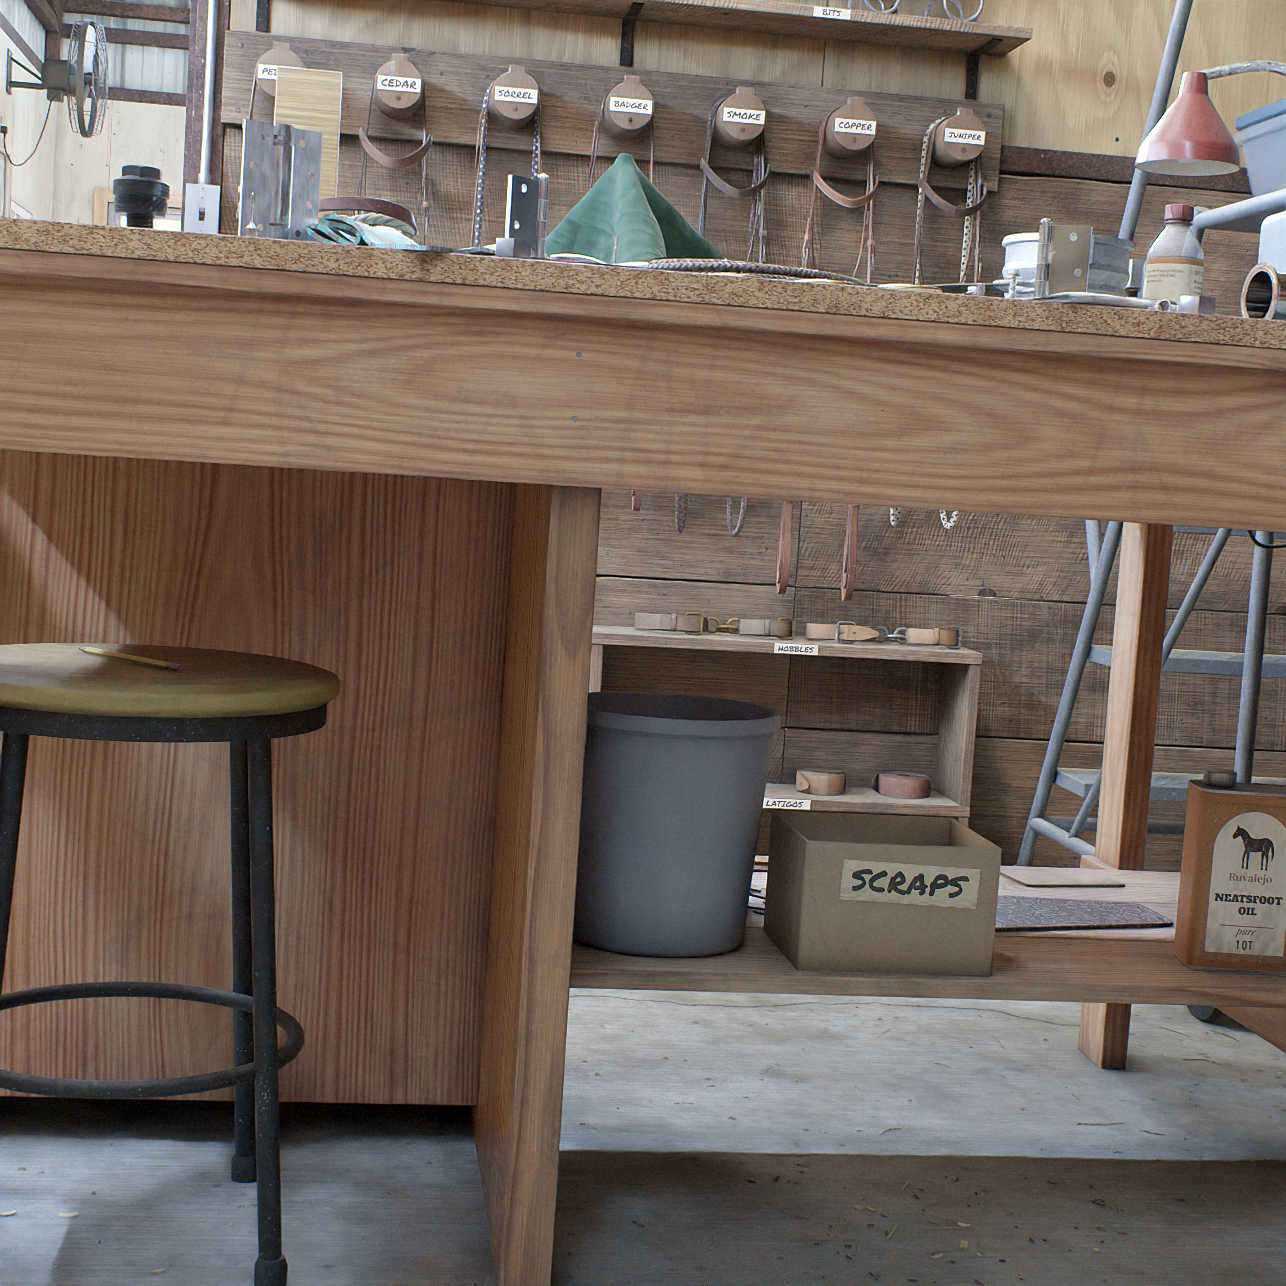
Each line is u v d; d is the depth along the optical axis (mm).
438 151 3802
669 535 3931
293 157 1701
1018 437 1766
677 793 1937
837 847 1949
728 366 1724
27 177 9126
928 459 1756
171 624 2159
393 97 3647
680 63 3849
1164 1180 2307
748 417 1731
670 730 1921
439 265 1663
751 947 2041
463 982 2240
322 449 1683
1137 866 2724
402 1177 2156
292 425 1677
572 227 2119
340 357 1678
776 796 3842
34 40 9471
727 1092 2528
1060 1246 2083
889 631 4012
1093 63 3962
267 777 1830
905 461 1754
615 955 1969
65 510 2133
